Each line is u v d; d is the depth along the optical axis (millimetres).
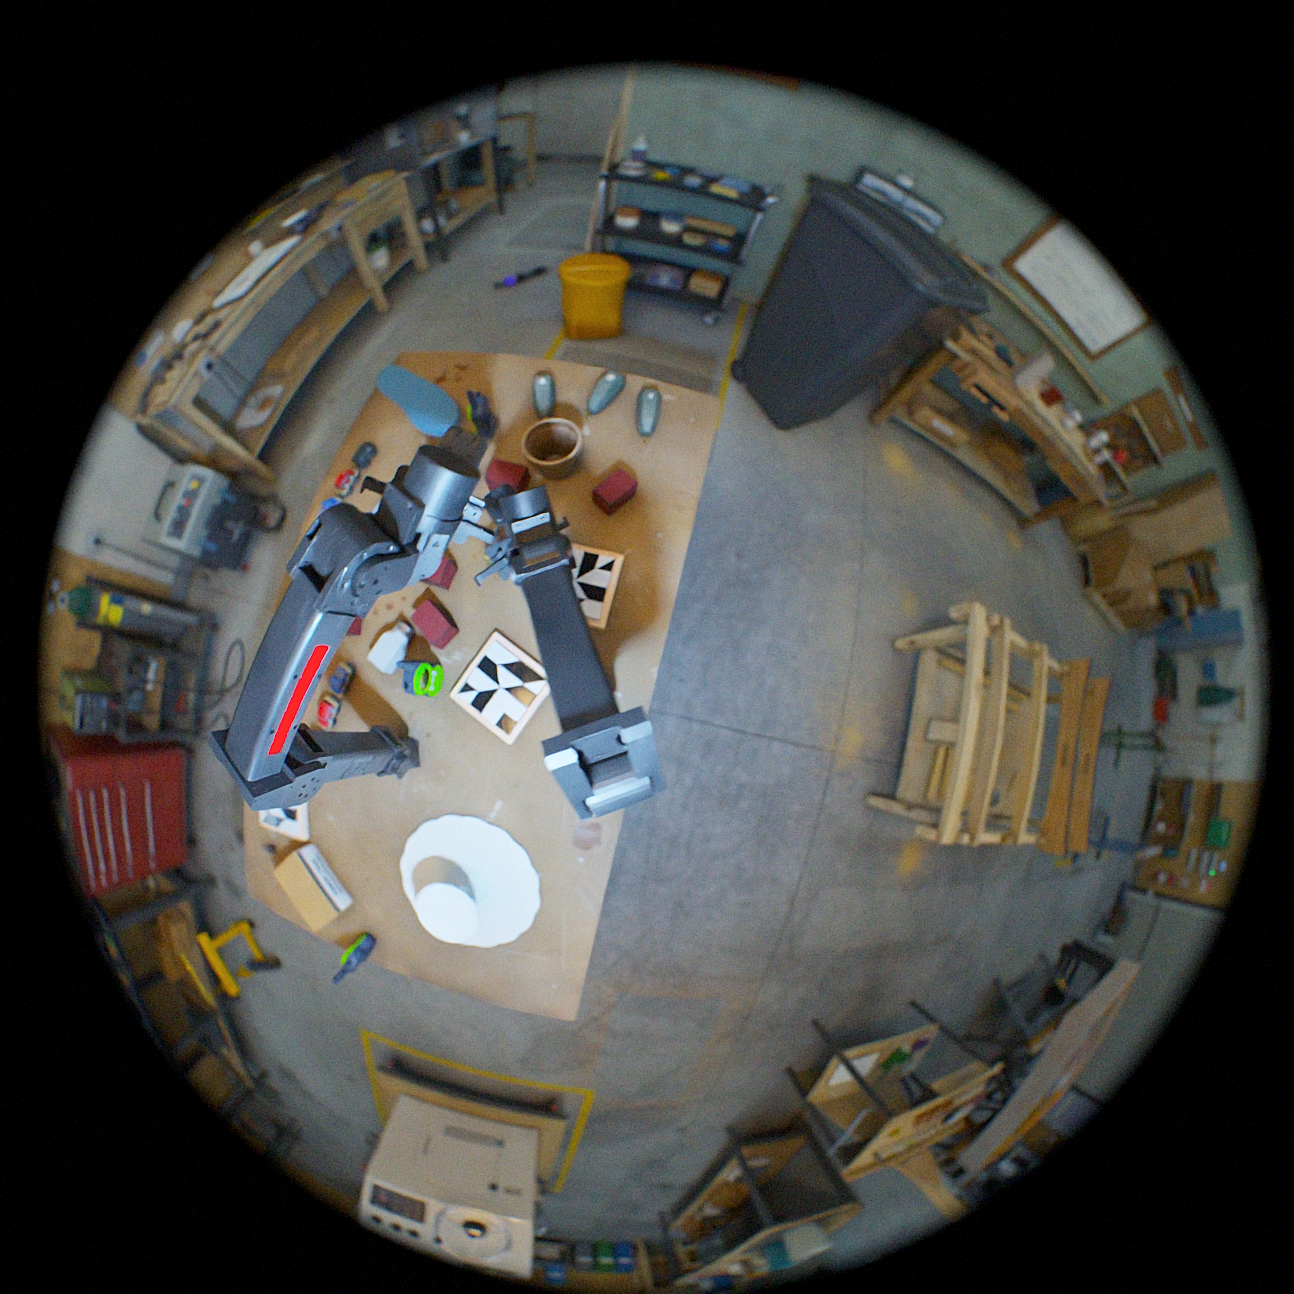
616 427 756
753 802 1577
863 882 1642
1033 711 1207
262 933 1145
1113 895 2284
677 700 1555
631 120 552
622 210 1054
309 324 1126
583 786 317
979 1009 1788
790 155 656
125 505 549
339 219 574
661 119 541
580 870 694
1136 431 977
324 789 620
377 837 634
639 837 1501
